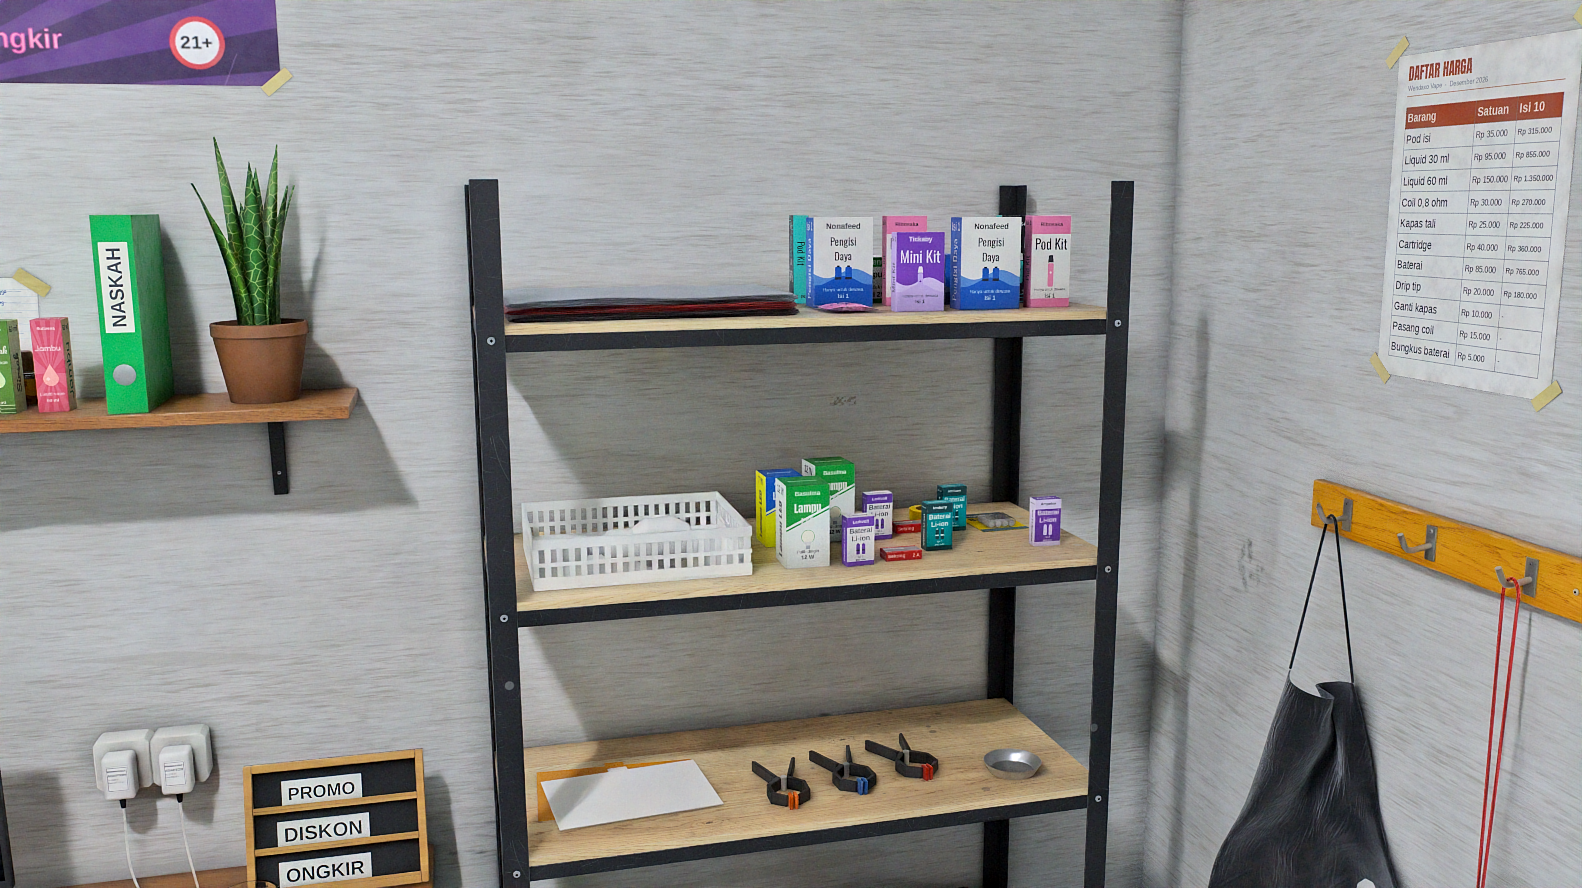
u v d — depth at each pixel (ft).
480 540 6.792
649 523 6.031
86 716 6.432
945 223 7.154
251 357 5.865
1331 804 6.137
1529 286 5.048
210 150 6.139
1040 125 7.200
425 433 6.625
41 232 6.012
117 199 6.071
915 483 7.375
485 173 6.483
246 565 6.508
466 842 7.054
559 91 6.507
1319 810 6.192
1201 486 7.379
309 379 6.434
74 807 6.491
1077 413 7.564
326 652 6.685
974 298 6.123
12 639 6.281
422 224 6.447
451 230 6.487
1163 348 7.637
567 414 6.797
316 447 6.498
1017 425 7.355
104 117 5.998
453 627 6.834
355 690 6.757
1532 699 5.138
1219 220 7.072
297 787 6.469
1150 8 7.249
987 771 6.702
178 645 6.489
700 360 6.931
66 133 5.968
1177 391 7.574
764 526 6.505
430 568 6.750
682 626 7.162
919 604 7.513
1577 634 4.912
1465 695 5.488
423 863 6.553
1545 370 4.994
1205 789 7.492
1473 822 5.476
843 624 7.410
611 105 6.584
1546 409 5.003
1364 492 6.017
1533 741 5.143
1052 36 7.128
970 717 7.417
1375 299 5.908
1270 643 6.817
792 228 6.470
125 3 5.936
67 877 6.540
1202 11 7.120
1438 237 5.504
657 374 6.884
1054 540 6.515
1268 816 6.212
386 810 6.572
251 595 6.539
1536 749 5.130
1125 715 8.008
